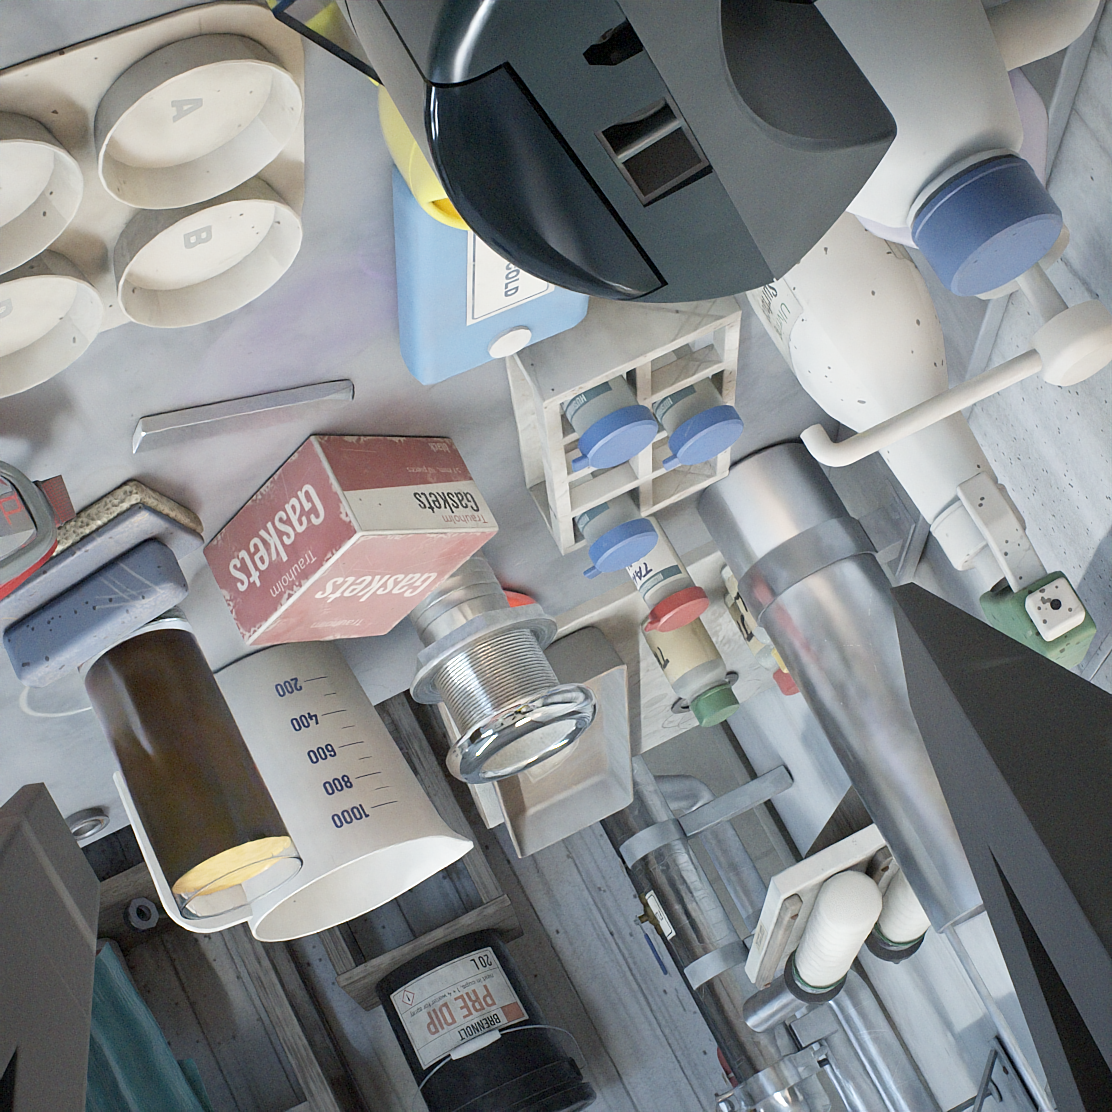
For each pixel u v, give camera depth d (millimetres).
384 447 915
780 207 383
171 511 864
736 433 936
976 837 115
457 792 4060
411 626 1161
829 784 1824
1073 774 99
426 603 1051
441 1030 3501
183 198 650
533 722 1007
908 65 496
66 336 699
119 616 851
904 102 496
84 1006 127
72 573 853
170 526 860
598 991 3903
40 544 723
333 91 667
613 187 345
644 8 298
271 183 693
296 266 756
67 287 683
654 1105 3817
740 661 1666
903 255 762
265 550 905
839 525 1159
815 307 756
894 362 765
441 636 1045
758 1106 1859
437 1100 3499
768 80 378
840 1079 1996
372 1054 3875
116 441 806
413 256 744
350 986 3521
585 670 1363
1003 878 110
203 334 767
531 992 3635
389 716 3681
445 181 326
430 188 623
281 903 1118
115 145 626
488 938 3612
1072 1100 105
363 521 872
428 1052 3508
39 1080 119
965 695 108
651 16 301
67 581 857
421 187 627
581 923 3953
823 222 403
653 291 390
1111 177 742
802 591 1145
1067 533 963
